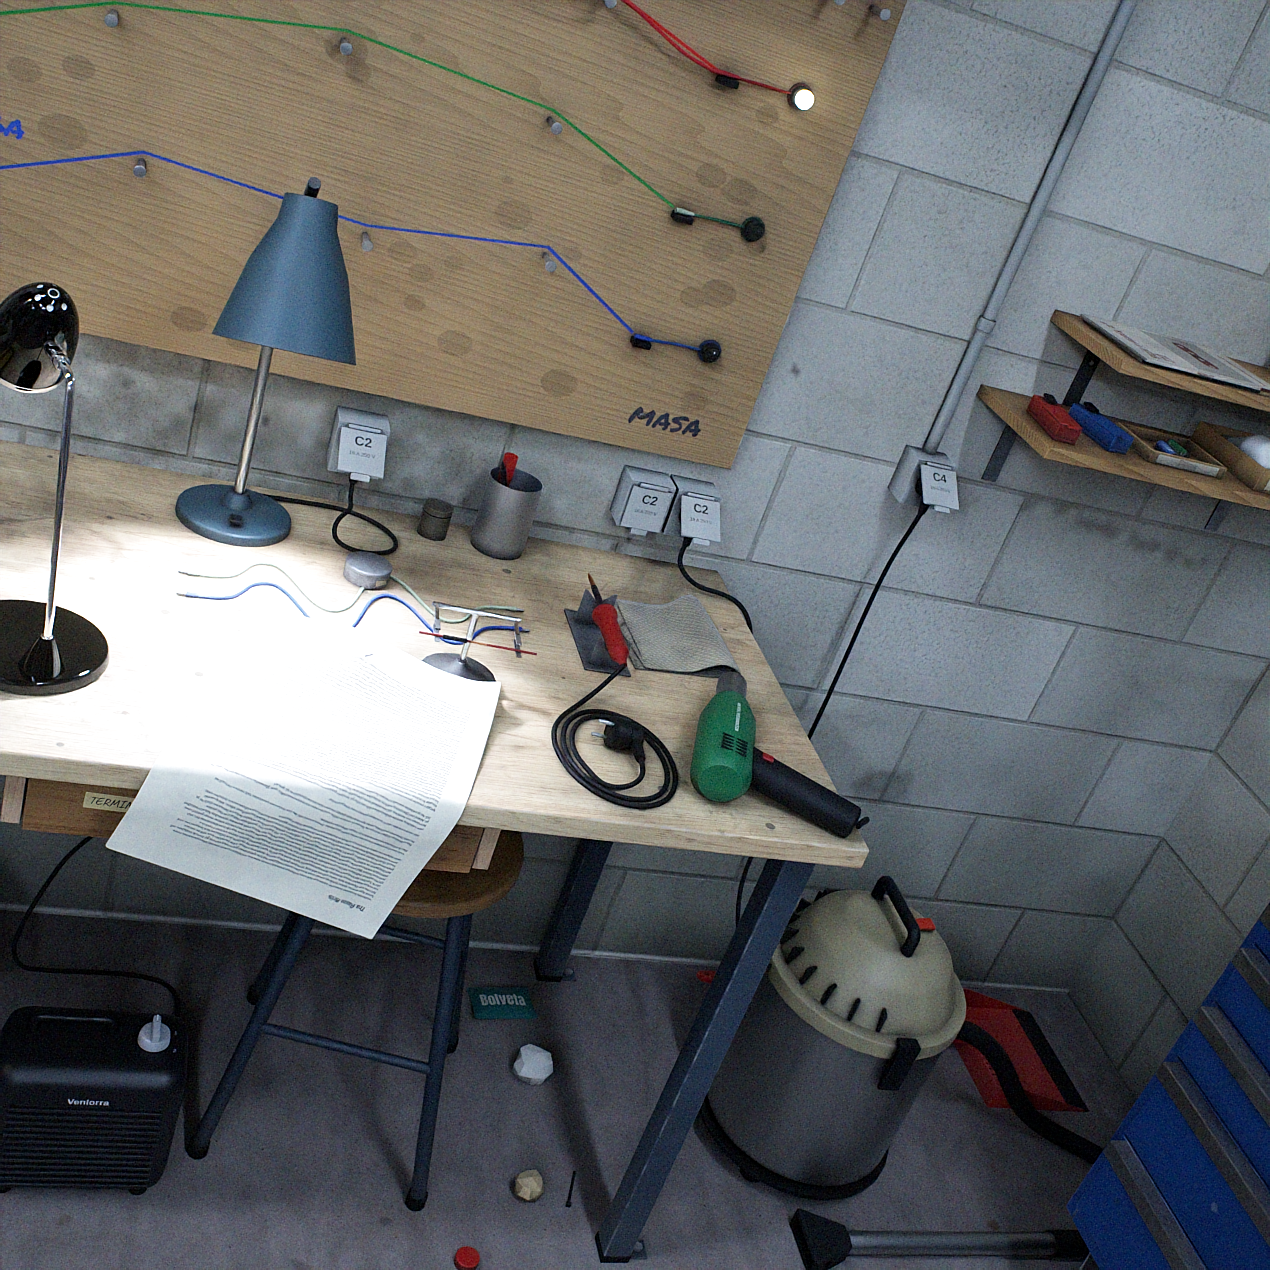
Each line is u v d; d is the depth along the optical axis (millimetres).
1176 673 2481
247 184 1698
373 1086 2130
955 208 1938
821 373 2025
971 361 2043
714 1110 2218
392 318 1822
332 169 1711
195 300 1756
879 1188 2271
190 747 1400
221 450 1889
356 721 1521
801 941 2102
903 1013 2036
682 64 1736
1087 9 1835
